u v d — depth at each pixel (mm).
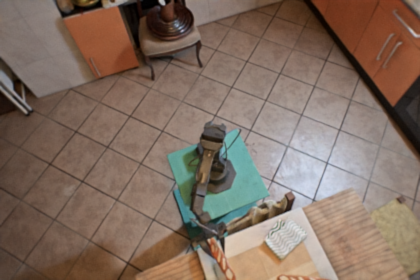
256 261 1447
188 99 2856
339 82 2896
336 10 2858
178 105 2829
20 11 2200
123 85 2949
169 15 2557
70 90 2940
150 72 3012
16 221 2385
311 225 1549
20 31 2320
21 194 2483
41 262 2244
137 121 2763
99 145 2664
